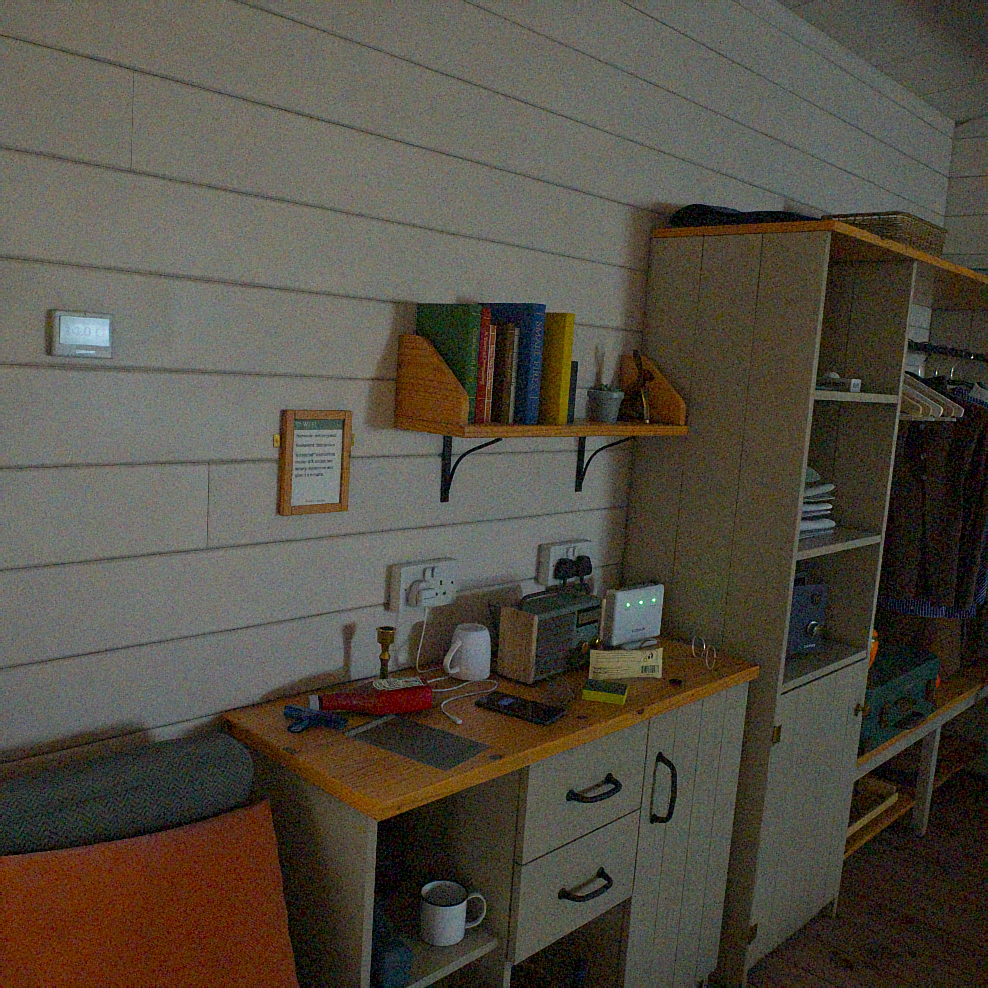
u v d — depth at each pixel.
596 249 2.133
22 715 1.359
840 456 2.461
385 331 1.737
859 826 2.753
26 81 1.244
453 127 1.783
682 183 2.332
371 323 1.711
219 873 1.241
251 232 1.515
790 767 2.193
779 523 2.069
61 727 1.404
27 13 1.231
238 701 1.622
